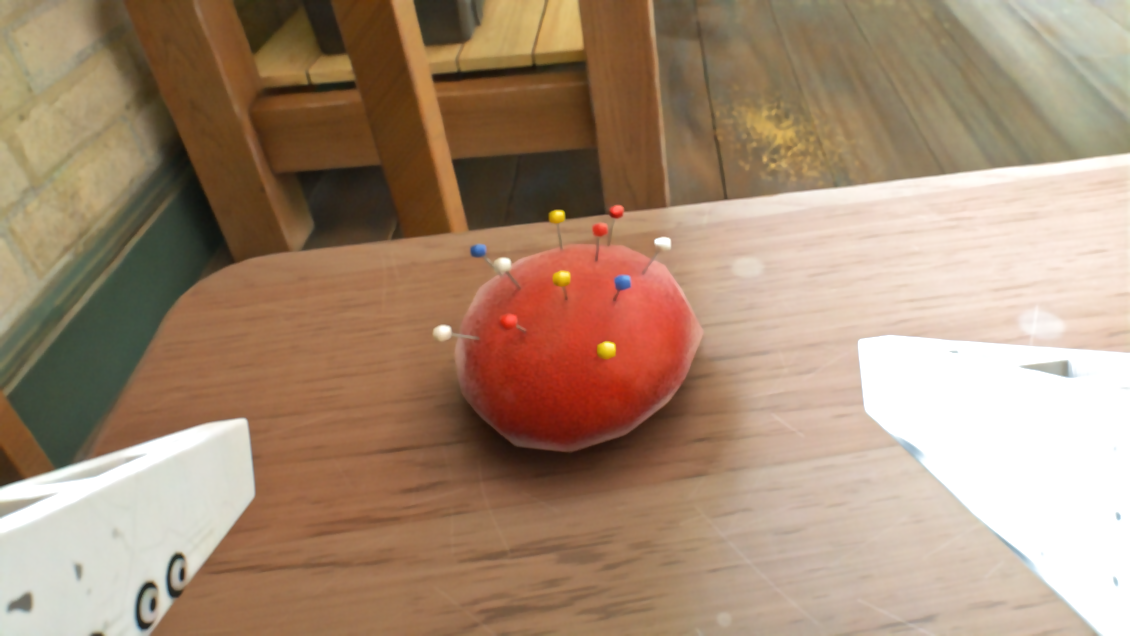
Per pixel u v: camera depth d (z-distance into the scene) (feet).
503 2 3.918
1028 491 0.211
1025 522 0.214
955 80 4.537
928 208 1.001
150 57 3.077
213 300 0.957
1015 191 1.017
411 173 1.748
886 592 0.607
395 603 0.628
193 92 3.156
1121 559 0.177
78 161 2.956
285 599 0.638
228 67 3.159
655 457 0.724
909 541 0.640
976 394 0.234
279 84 3.436
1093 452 0.183
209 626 0.624
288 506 0.710
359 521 0.692
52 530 0.184
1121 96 4.254
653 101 3.225
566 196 3.861
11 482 2.255
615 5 3.016
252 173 3.351
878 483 0.685
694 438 0.738
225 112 3.204
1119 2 5.261
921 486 0.680
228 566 0.665
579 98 3.290
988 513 0.234
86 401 2.826
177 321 0.930
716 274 0.927
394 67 1.614
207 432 0.274
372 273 0.977
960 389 0.243
